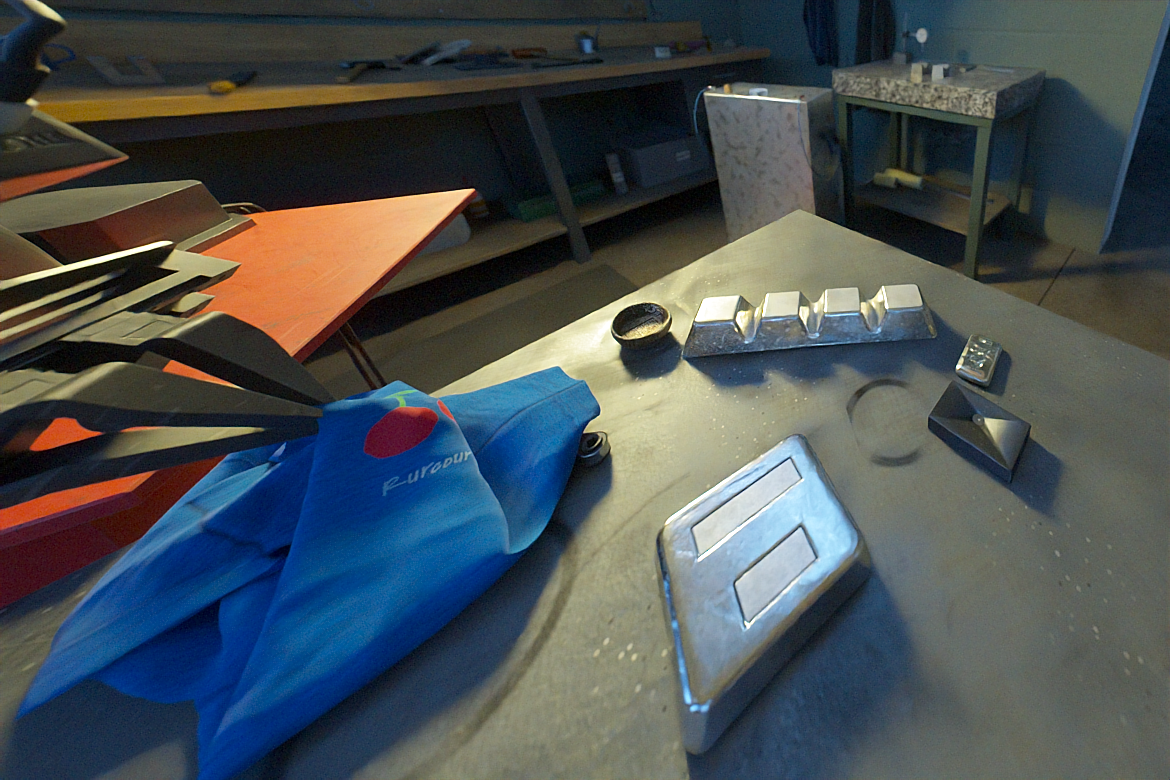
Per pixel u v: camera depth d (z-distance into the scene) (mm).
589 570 253
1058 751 200
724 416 329
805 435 314
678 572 232
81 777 222
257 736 210
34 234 454
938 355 378
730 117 1698
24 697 232
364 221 572
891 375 359
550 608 242
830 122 1783
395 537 253
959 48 2209
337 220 575
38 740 233
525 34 2261
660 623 233
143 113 1261
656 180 2446
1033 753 199
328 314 418
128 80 1375
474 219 2110
